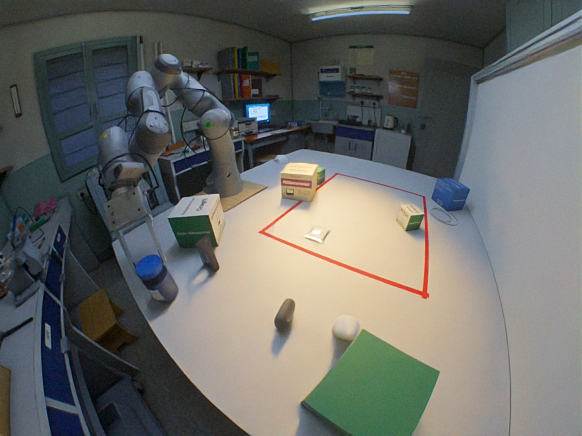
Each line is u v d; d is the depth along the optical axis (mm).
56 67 458
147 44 1030
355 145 2443
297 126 2853
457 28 901
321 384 164
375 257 501
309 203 775
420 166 2349
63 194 895
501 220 388
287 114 3231
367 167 1178
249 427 172
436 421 128
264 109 2518
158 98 400
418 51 1601
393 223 636
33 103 424
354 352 196
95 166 1117
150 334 858
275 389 235
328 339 316
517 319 186
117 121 1151
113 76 929
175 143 1676
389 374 160
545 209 179
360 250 530
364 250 529
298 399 218
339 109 2805
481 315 271
